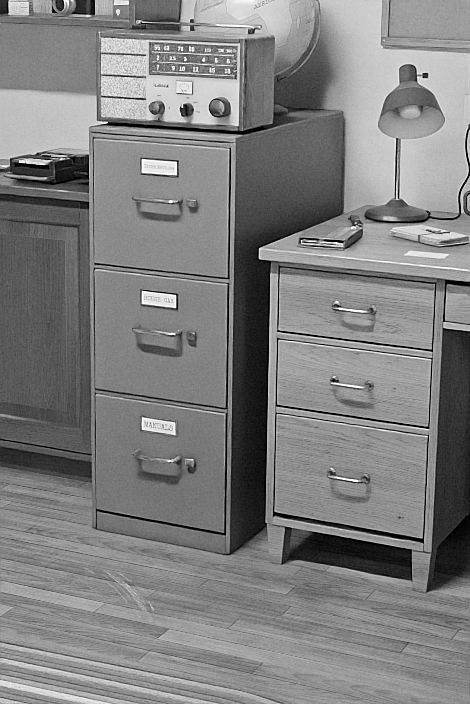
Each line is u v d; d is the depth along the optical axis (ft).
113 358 12.425
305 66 13.591
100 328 12.415
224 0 12.521
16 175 13.528
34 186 13.400
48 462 14.143
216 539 12.412
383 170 13.497
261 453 12.715
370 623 11.206
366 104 13.430
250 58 11.622
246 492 12.534
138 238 12.086
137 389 12.393
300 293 11.619
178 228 11.917
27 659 10.530
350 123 13.530
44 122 14.839
